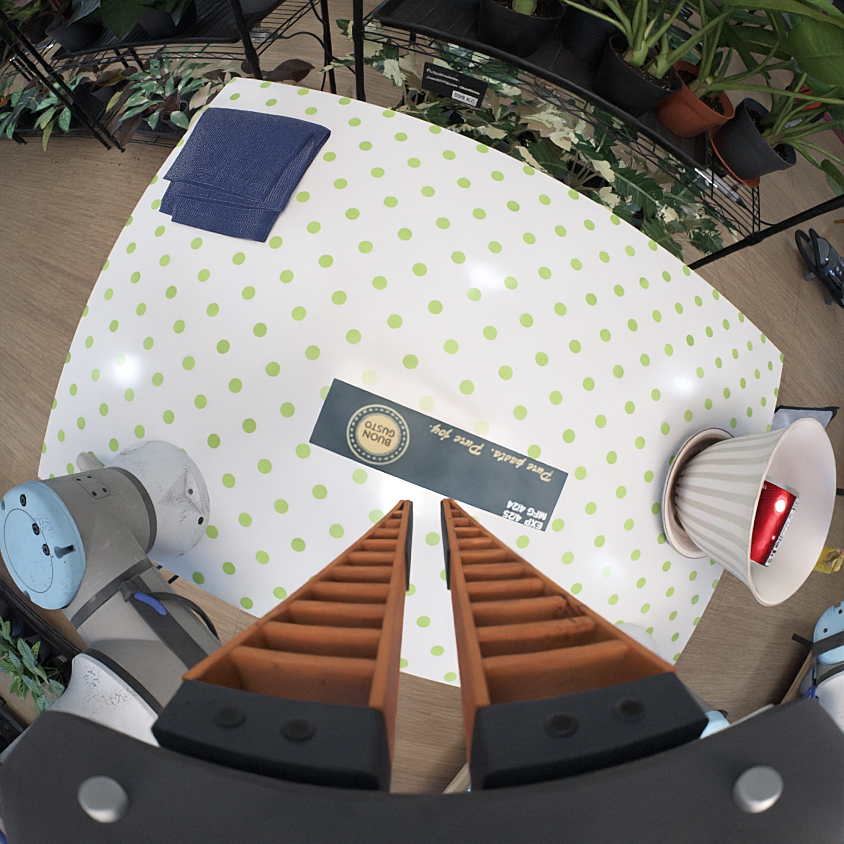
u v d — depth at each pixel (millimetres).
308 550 383
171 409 367
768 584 281
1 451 1027
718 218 759
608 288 410
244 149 355
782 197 1386
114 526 222
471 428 397
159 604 209
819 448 272
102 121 1038
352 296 384
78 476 224
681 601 429
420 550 394
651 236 667
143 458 313
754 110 440
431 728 1217
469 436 203
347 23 575
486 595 83
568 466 407
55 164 1016
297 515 381
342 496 386
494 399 399
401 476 200
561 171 675
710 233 810
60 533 169
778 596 261
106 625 179
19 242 1012
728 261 1320
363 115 381
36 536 162
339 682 56
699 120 461
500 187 397
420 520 393
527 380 402
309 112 374
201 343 369
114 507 235
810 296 1399
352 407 198
